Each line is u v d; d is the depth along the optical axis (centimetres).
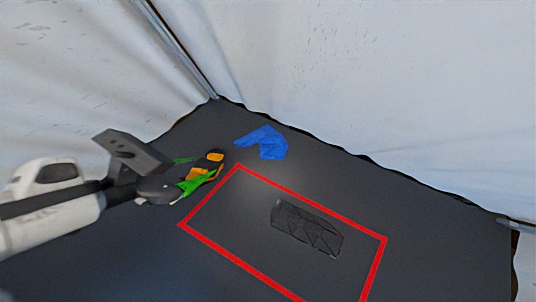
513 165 23.6
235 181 47.7
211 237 40.6
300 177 48.9
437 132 24.2
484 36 11.9
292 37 20.6
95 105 32.7
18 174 12.2
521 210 37.5
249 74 36.2
